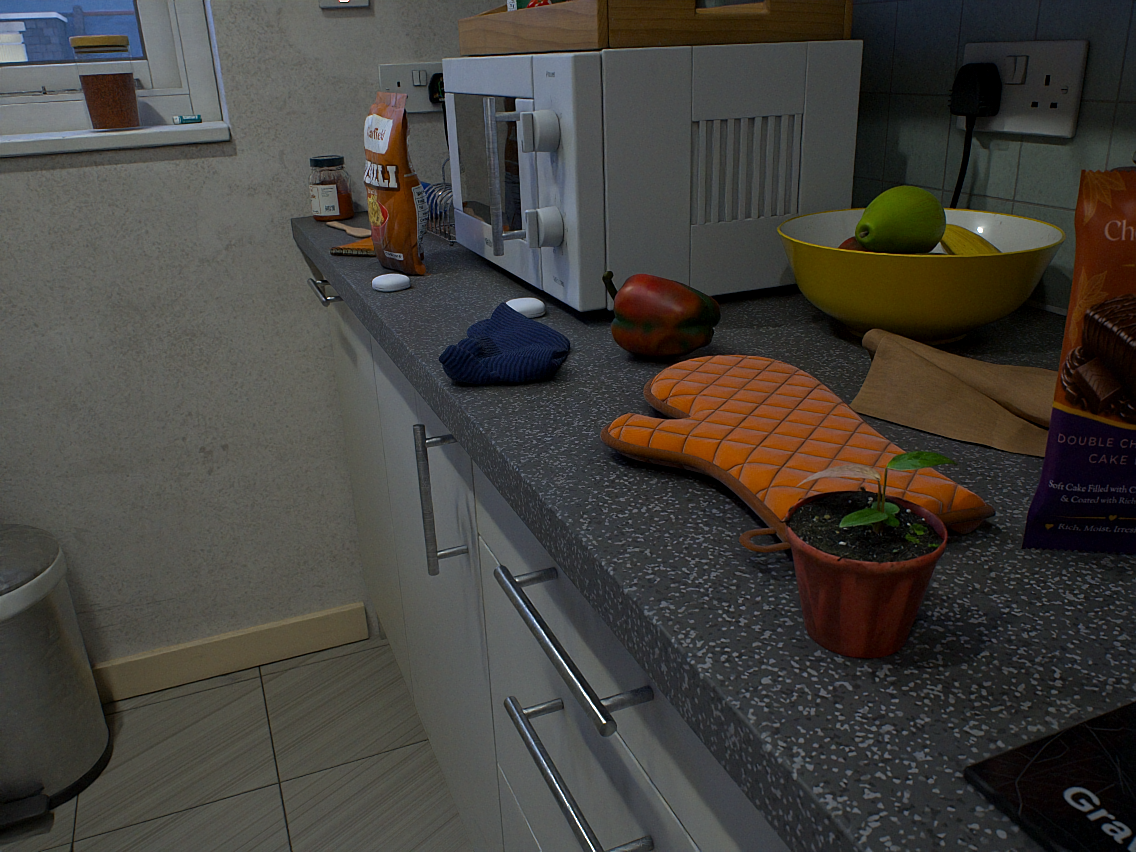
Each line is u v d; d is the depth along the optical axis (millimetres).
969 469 597
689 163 926
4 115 1606
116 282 1617
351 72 1647
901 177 1094
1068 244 900
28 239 1544
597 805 722
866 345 751
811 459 555
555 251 969
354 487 1830
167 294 1655
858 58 958
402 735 1738
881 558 396
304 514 1892
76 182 1543
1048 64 875
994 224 917
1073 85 855
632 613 477
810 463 549
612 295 838
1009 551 500
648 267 947
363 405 1519
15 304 1569
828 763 358
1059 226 906
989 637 429
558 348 802
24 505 1682
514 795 994
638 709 604
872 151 1132
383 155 1151
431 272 1210
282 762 1682
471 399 755
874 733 373
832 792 344
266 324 1738
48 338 1606
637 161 904
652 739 591
